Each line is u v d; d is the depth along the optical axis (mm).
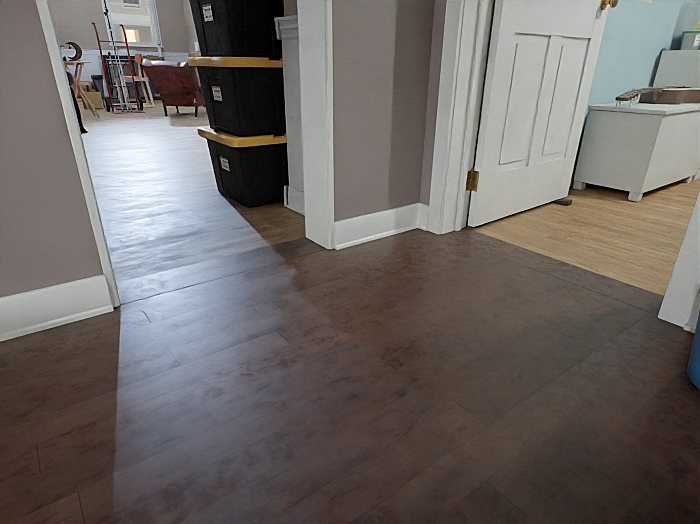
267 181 2288
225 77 2065
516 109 1944
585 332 1250
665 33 2918
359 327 1259
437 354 1146
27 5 1022
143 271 1584
